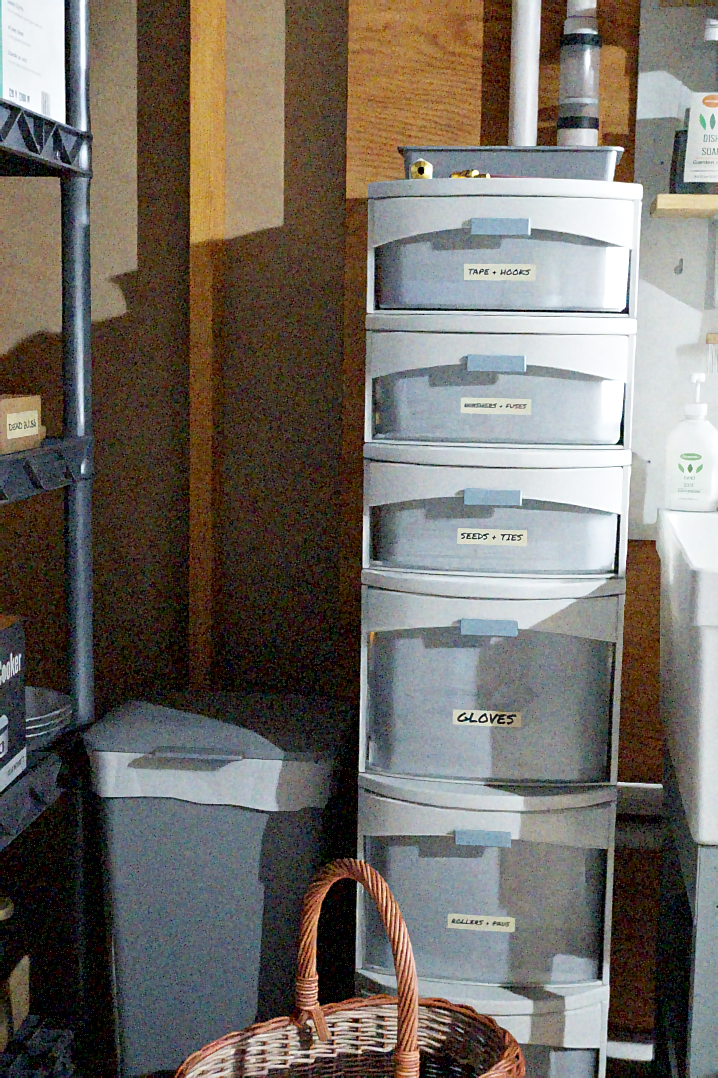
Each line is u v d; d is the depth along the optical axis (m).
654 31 2.280
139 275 2.538
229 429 2.554
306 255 2.500
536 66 2.277
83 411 2.287
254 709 2.270
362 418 2.422
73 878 2.382
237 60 2.472
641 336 2.341
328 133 2.470
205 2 2.379
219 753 2.108
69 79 2.218
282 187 2.490
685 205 2.134
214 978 2.202
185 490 2.577
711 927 1.782
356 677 2.479
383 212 1.898
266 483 2.558
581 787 1.974
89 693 2.349
